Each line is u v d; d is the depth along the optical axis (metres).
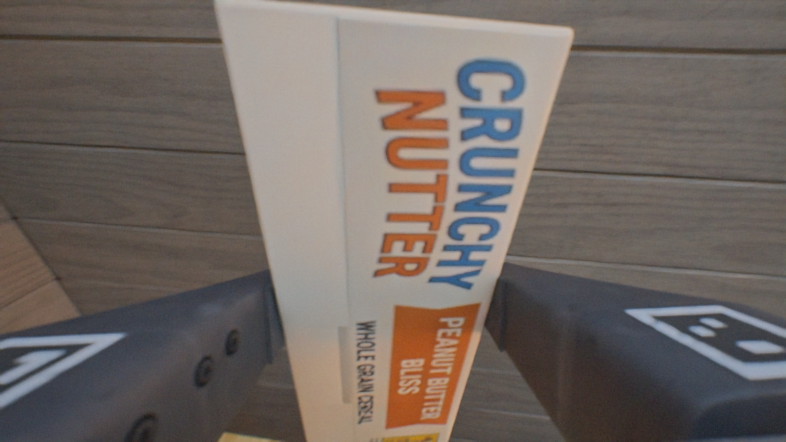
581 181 0.465
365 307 0.083
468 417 0.809
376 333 0.090
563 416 0.054
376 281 0.079
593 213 0.488
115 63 0.454
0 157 0.560
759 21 0.351
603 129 0.425
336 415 0.113
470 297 0.086
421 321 0.089
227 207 0.560
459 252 0.077
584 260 0.538
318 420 0.114
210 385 0.053
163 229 0.608
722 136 0.413
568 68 0.394
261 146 0.058
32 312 0.672
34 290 0.676
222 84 0.452
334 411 0.111
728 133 0.411
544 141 0.442
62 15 0.429
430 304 0.086
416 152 0.061
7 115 0.516
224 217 0.572
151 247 0.630
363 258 0.074
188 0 0.403
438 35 0.051
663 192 0.459
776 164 0.423
